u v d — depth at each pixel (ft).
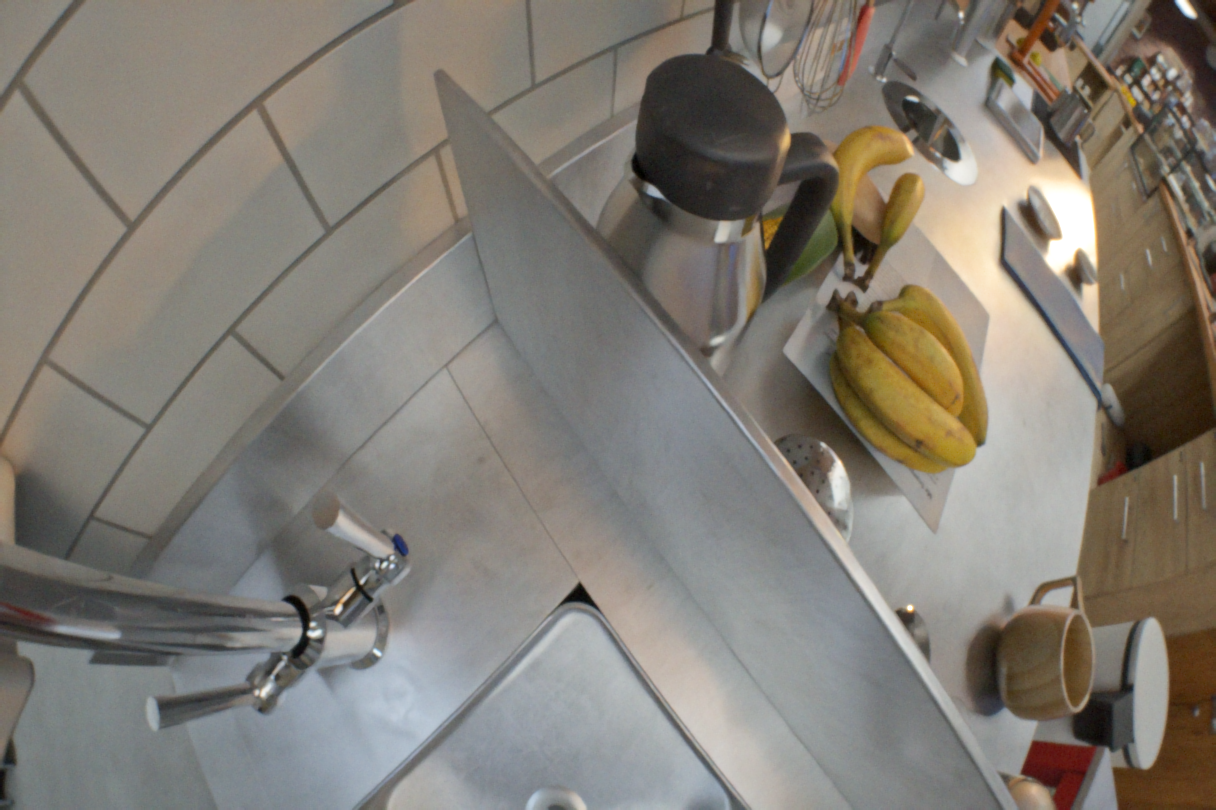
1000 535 0.983
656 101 0.440
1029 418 1.140
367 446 0.963
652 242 0.555
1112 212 5.754
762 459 0.366
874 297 1.229
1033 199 1.634
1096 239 6.237
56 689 2.150
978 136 1.788
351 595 0.663
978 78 2.160
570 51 0.759
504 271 0.769
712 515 0.539
